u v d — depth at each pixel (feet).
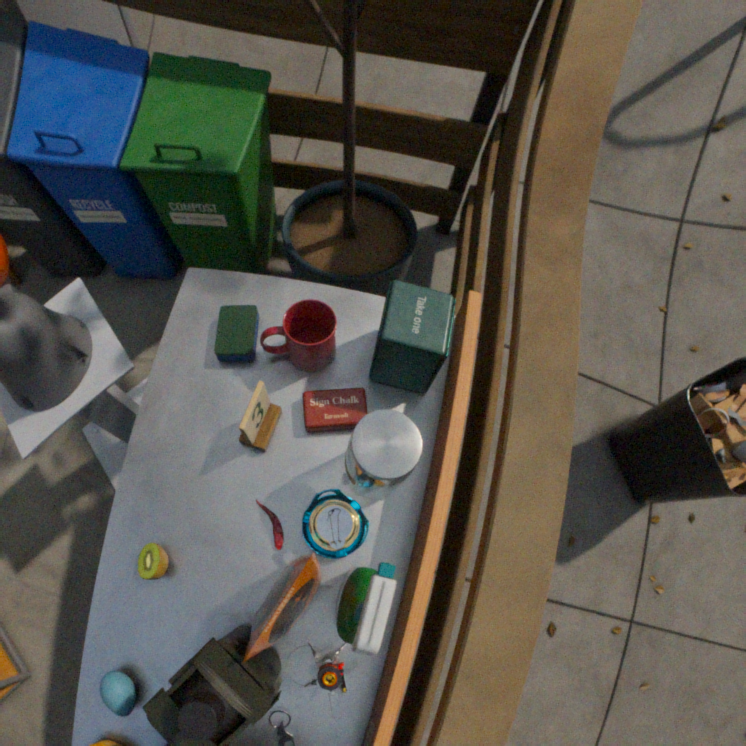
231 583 2.352
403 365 2.045
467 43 2.920
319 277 4.027
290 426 2.351
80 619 5.284
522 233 2.035
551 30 2.571
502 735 1.967
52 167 3.253
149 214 4.041
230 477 2.363
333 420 2.248
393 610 2.308
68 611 5.295
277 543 2.308
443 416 2.194
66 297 2.953
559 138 1.995
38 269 5.438
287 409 2.354
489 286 2.845
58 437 5.346
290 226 3.997
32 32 3.194
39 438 2.935
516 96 2.864
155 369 2.397
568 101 1.996
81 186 3.475
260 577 2.345
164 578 2.372
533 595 1.972
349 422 2.245
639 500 4.826
